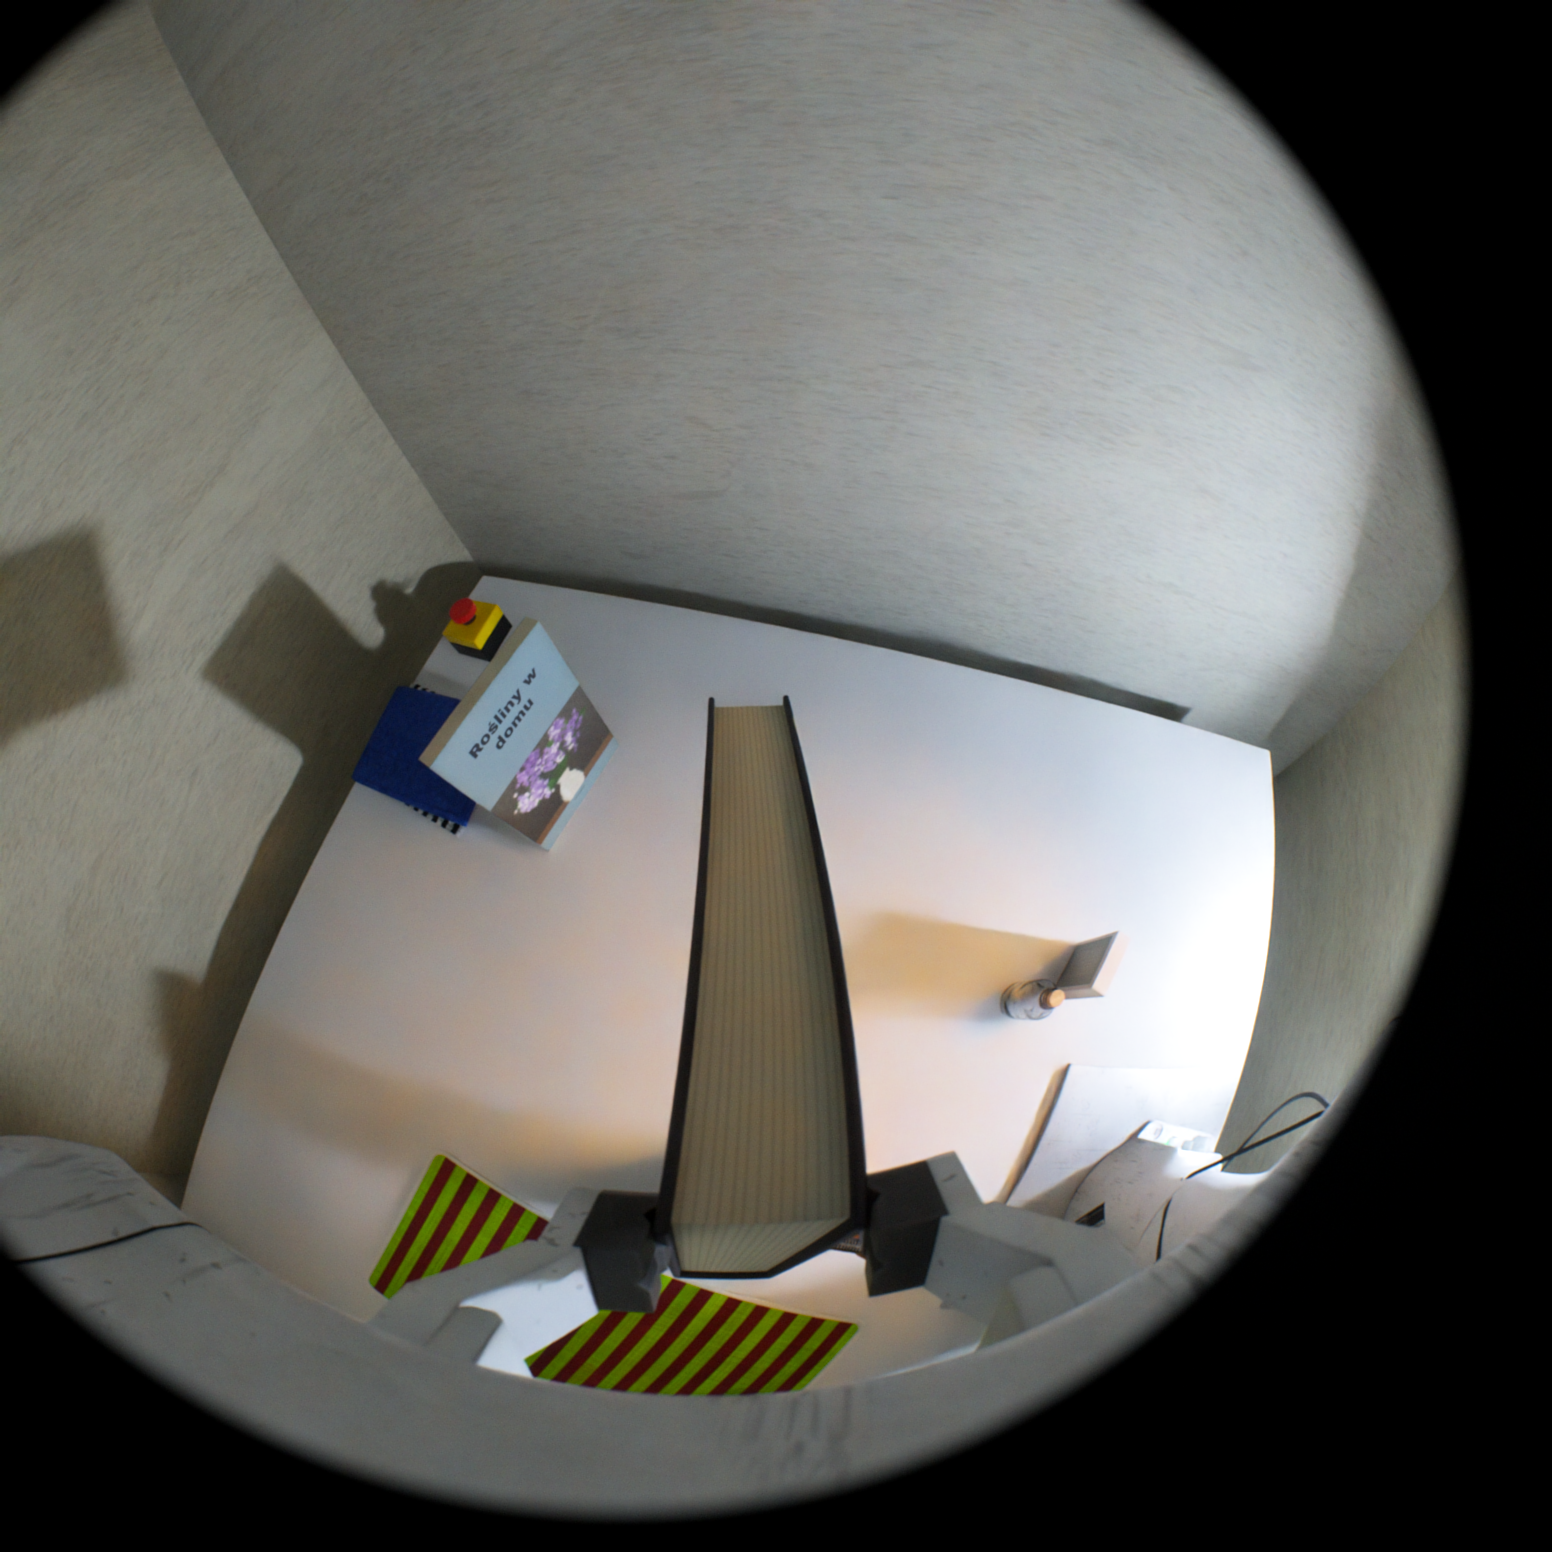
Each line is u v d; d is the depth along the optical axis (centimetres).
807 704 62.0
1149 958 32.2
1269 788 32.0
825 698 61.8
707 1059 7.6
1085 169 16.2
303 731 84.4
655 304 49.0
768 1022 8.2
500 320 57.6
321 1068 50.9
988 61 12.7
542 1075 46.6
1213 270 14.1
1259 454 22.4
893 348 41.9
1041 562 52.6
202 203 38.2
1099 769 45.5
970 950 41.8
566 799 60.4
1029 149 18.0
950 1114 33.0
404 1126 45.1
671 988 49.1
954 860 47.3
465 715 43.3
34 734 40.3
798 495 64.4
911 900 46.7
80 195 20.3
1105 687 61.3
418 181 40.9
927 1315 17.8
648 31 21.2
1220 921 29.0
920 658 60.6
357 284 57.3
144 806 57.6
